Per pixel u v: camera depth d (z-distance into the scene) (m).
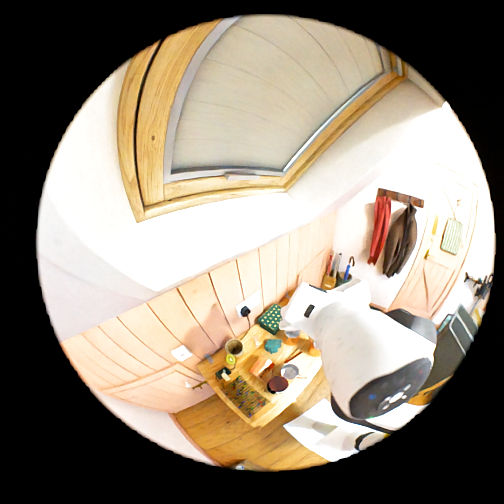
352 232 1.413
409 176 0.687
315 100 0.207
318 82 0.141
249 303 0.620
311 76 0.122
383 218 1.005
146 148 0.130
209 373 0.404
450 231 0.397
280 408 0.247
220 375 0.392
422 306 0.775
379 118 0.213
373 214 1.157
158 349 0.288
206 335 0.468
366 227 1.264
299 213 0.639
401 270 0.953
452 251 0.389
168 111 0.098
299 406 0.495
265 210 0.513
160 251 0.254
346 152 0.387
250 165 0.394
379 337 0.054
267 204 0.538
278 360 0.497
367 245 1.313
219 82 0.101
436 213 0.541
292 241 0.790
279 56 0.064
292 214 0.600
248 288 0.601
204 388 0.492
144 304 0.260
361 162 0.363
